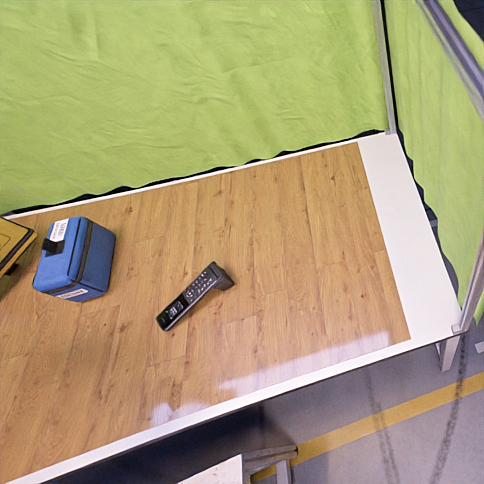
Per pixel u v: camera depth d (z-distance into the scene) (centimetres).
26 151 91.5
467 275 70.2
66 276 81.1
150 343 83.5
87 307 88.6
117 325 86.0
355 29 91.2
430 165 86.3
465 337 159.7
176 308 84.8
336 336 83.7
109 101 86.6
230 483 94.9
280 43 88.0
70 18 72.5
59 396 78.1
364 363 80.6
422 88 69.3
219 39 82.8
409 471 133.0
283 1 79.9
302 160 114.7
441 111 62.8
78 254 85.1
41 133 89.9
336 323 85.4
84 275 84.8
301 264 94.2
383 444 137.6
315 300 88.7
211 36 81.4
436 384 149.1
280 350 82.1
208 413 75.6
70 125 89.1
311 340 83.3
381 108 114.1
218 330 84.8
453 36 38.7
